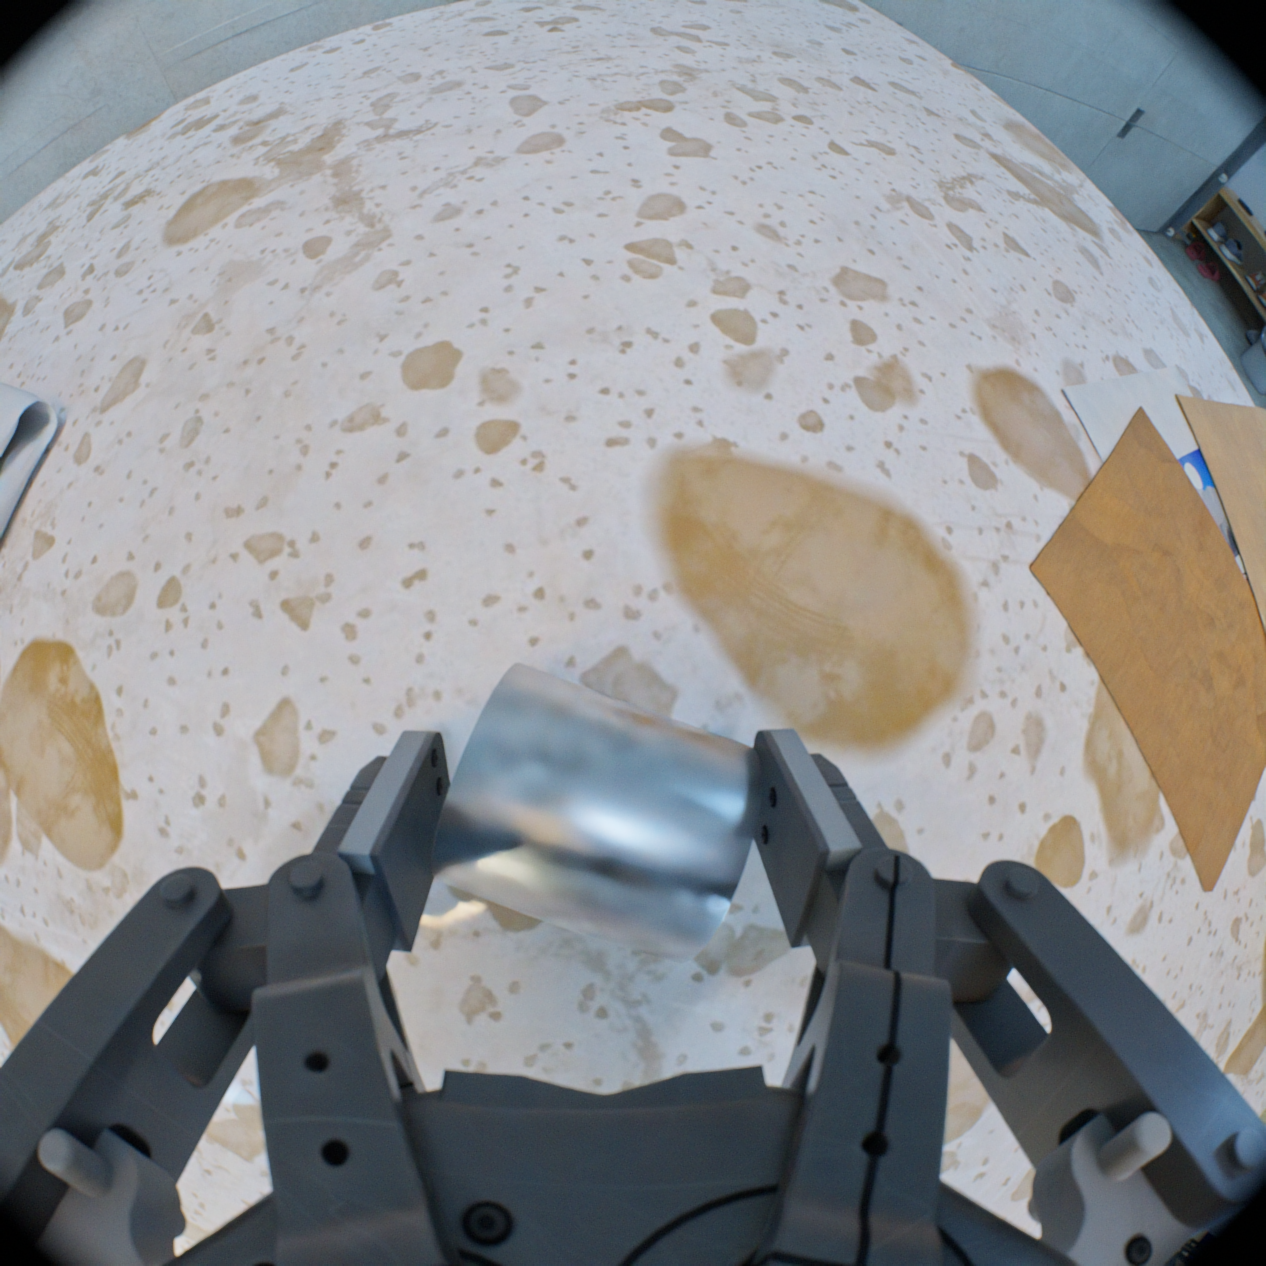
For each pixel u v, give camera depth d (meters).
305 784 0.126
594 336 0.156
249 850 0.121
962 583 0.149
